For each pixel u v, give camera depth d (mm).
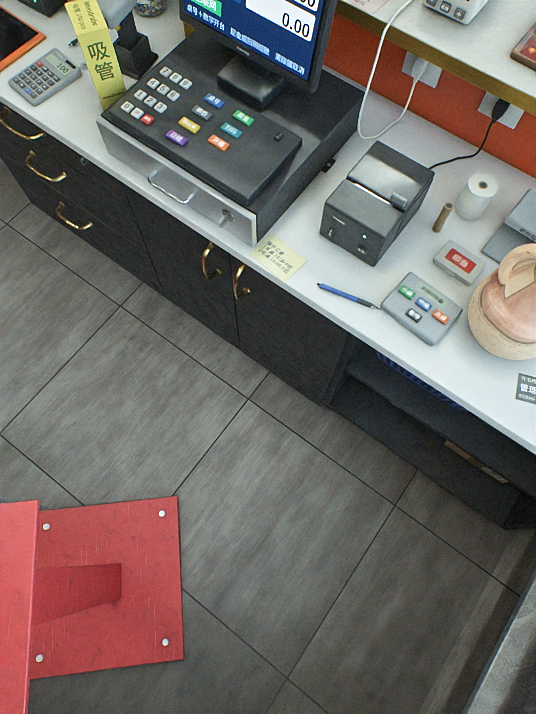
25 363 1832
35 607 980
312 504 1671
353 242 1034
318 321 1173
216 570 1599
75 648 1510
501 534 1646
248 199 983
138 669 1504
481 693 1320
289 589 1582
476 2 878
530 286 836
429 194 1134
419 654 1525
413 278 1032
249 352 1707
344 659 1518
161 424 1759
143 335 1875
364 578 1595
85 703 1473
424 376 993
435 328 994
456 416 1338
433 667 1514
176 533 1624
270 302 1261
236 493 1681
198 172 1014
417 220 1110
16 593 756
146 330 1883
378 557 1617
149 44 1230
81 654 1504
